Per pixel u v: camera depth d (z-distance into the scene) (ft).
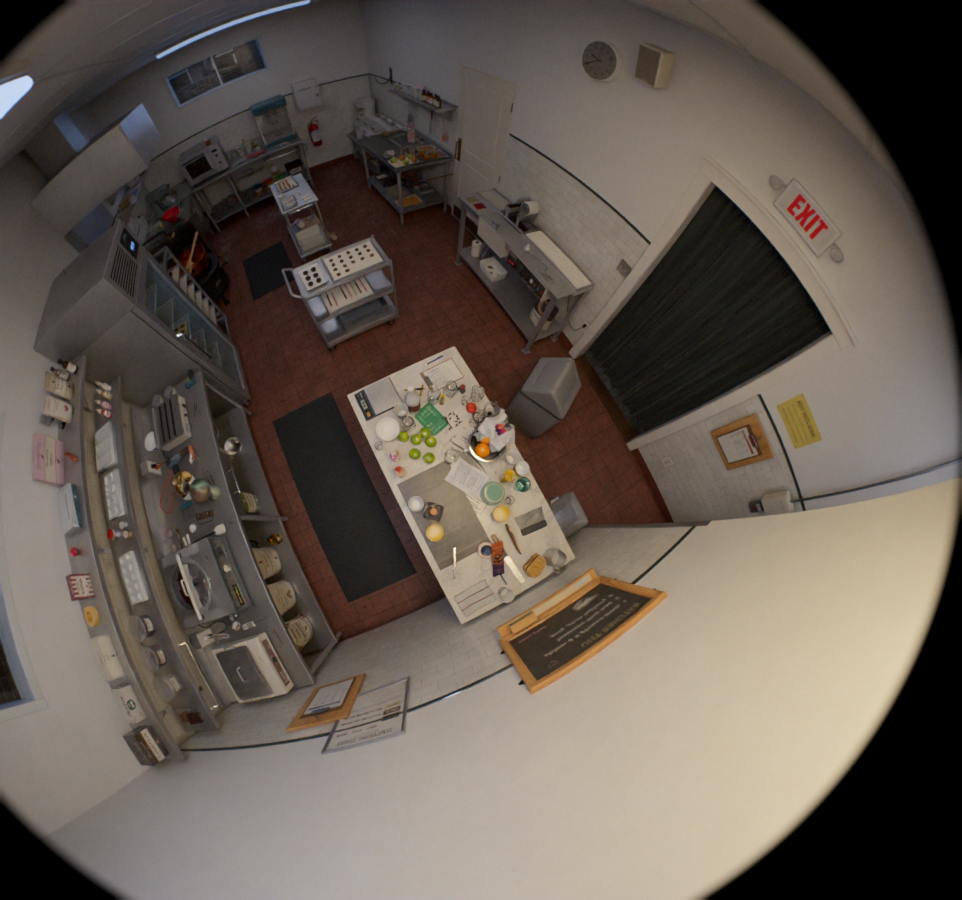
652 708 1.259
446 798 1.303
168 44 2.484
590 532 6.150
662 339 6.354
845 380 1.802
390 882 0.567
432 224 11.457
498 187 8.099
